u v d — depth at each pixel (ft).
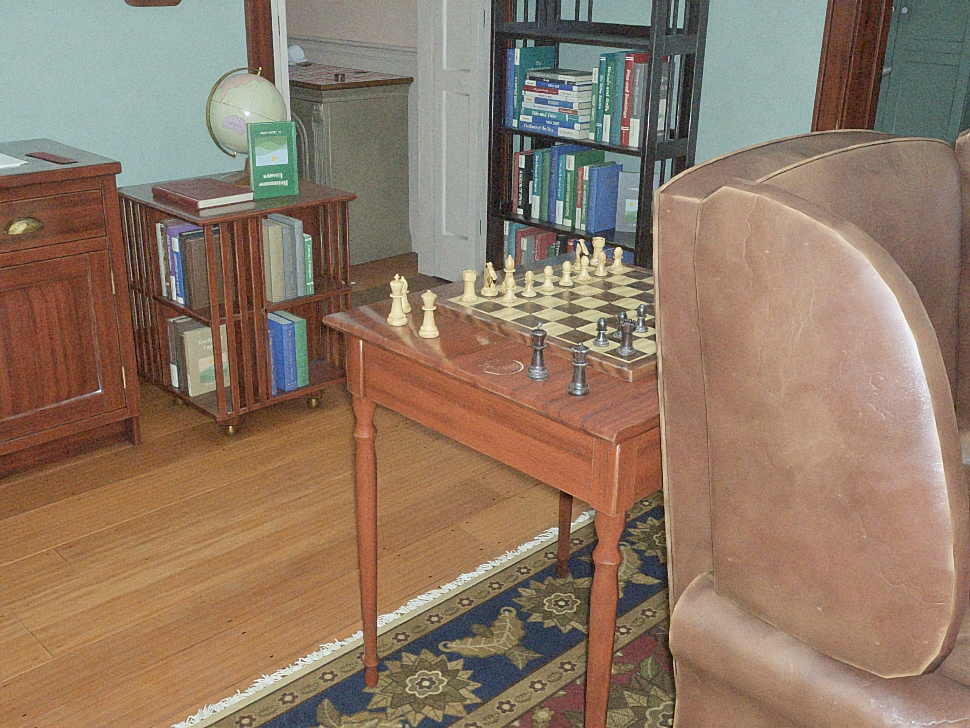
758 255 3.369
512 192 13.805
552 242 12.775
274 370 9.475
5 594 7.158
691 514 4.084
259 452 9.256
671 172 11.388
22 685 6.281
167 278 9.258
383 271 14.589
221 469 8.940
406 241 15.450
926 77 17.232
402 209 15.293
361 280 14.169
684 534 4.139
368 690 6.259
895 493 3.145
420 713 6.079
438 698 6.204
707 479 3.987
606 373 4.753
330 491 8.612
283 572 7.477
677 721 4.174
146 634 6.771
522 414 4.669
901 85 17.559
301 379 9.724
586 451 4.434
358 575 7.459
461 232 13.757
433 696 6.220
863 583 3.308
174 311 9.577
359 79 14.207
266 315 9.170
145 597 7.156
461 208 13.643
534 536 8.006
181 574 7.428
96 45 9.441
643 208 11.146
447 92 13.274
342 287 9.727
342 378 9.992
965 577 3.108
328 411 10.117
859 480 3.239
